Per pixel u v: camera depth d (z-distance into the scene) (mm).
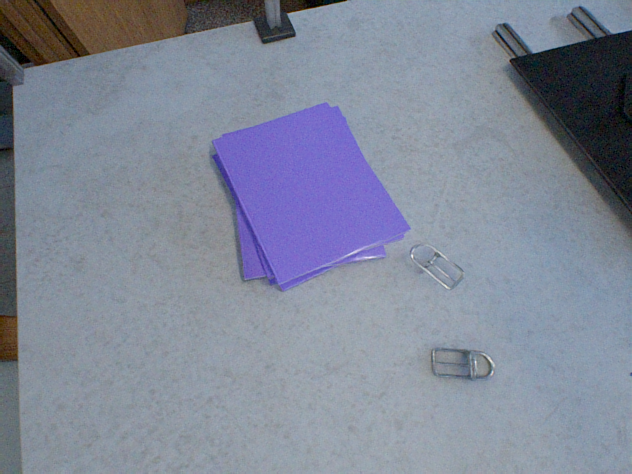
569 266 426
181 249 438
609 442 352
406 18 605
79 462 348
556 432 356
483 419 361
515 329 397
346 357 386
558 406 365
